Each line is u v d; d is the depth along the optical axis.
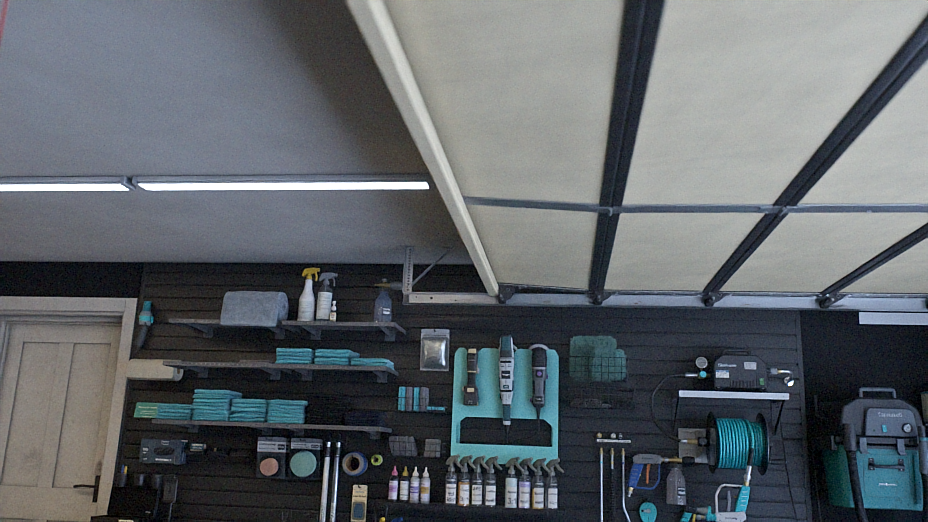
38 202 3.638
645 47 1.568
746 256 3.121
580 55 1.635
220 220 3.817
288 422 4.132
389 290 4.527
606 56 1.629
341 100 2.448
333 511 4.192
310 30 2.043
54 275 4.833
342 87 2.359
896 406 3.780
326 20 1.992
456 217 2.677
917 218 2.587
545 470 4.192
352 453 4.218
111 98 2.497
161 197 3.492
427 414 4.337
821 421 4.079
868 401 3.800
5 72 2.346
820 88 1.723
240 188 3.217
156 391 4.561
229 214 3.712
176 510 4.387
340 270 4.592
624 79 1.706
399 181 3.077
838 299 3.725
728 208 2.544
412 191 3.281
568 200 2.568
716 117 1.888
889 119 1.863
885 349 4.139
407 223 3.747
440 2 1.491
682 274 3.490
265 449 4.305
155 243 4.311
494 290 3.844
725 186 2.357
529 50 1.636
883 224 2.665
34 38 2.139
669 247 3.056
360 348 4.470
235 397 4.279
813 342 4.192
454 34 1.602
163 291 4.699
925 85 1.691
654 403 4.202
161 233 4.098
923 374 4.088
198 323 4.465
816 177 2.238
